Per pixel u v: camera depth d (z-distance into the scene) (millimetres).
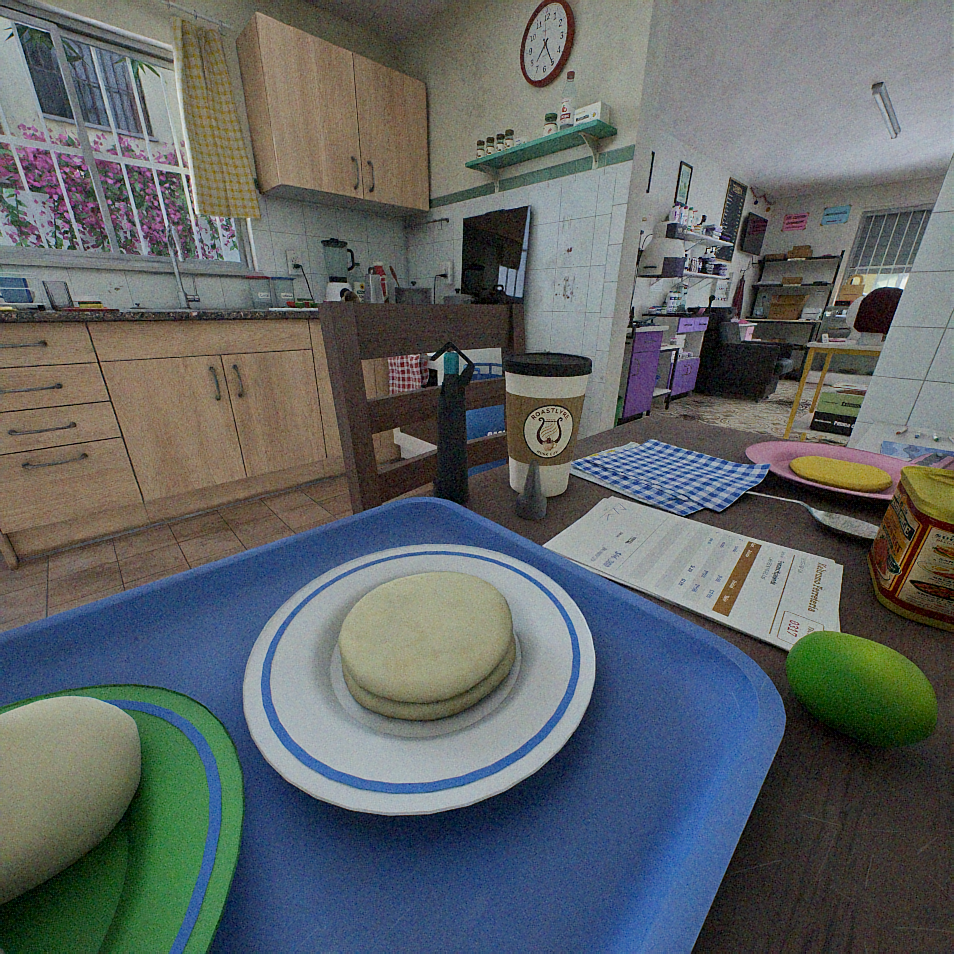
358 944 137
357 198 2306
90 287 1910
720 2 2115
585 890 150
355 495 637
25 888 133
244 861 157
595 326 2008
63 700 165
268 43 1854
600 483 499
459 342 742
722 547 367
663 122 3498
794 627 276
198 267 2200
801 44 2444
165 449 1799
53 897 143
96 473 1667
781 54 2542
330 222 2515
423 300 2538
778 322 5852
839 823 174
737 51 2518
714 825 152
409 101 2330
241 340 1876
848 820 175
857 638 208
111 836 159
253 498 2171
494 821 170
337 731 189
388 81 2228
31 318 1407
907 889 154
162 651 250
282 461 2155
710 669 230
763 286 5994
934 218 1177
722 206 4839
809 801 182
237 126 2049
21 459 1514
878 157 4246
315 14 2186
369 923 142
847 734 202
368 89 2175
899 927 145
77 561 1645
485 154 2227
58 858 138
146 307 2060
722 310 4568
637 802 177
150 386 1704
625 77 1654
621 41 1633
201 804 160
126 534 1839
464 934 139
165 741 183
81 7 1673
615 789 182
